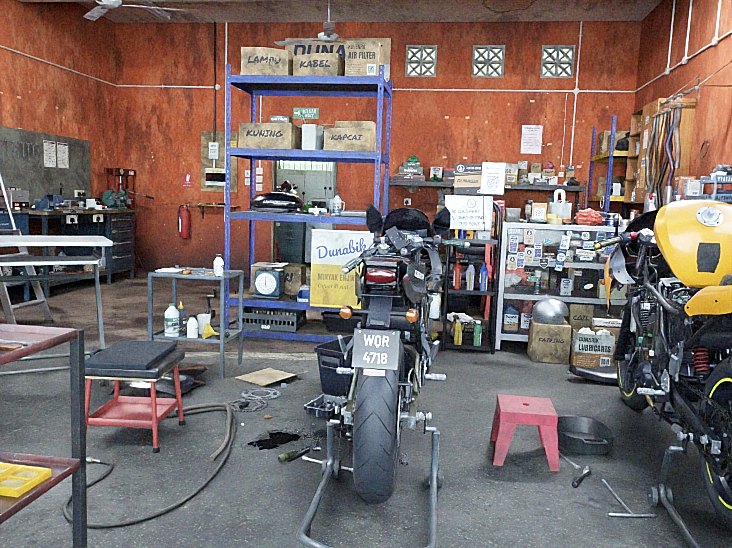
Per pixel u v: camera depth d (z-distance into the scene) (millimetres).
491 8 7203
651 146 5650
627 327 3409
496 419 2958
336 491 2414
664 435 3143
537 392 3776
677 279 2873
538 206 4806
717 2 5246
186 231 8462
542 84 7718
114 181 8067
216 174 8371
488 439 2999
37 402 3291
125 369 2633
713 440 2122
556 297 4700
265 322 4955
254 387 3671
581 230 4606
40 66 6996
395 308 2500
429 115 7957
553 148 7783
